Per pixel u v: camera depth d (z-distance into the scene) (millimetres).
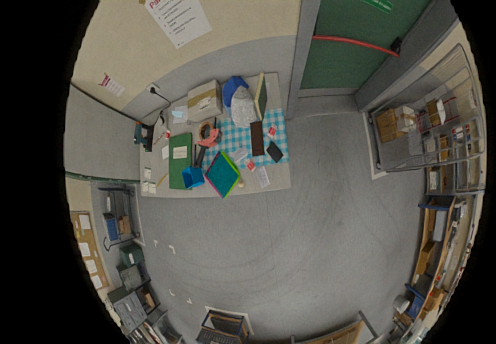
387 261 1346
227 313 1306
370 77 1222
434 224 991
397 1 322
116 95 404
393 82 889
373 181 1528
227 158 729
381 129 1392
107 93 319
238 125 743
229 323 1149
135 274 946
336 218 1489
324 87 1467
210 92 692
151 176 734
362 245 1422
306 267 1418
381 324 1047
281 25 499
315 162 1577
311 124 1631
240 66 715
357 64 1052
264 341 1204
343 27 684
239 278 1406
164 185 726
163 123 731
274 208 1522
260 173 728
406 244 1349
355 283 1339
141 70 420
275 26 501
